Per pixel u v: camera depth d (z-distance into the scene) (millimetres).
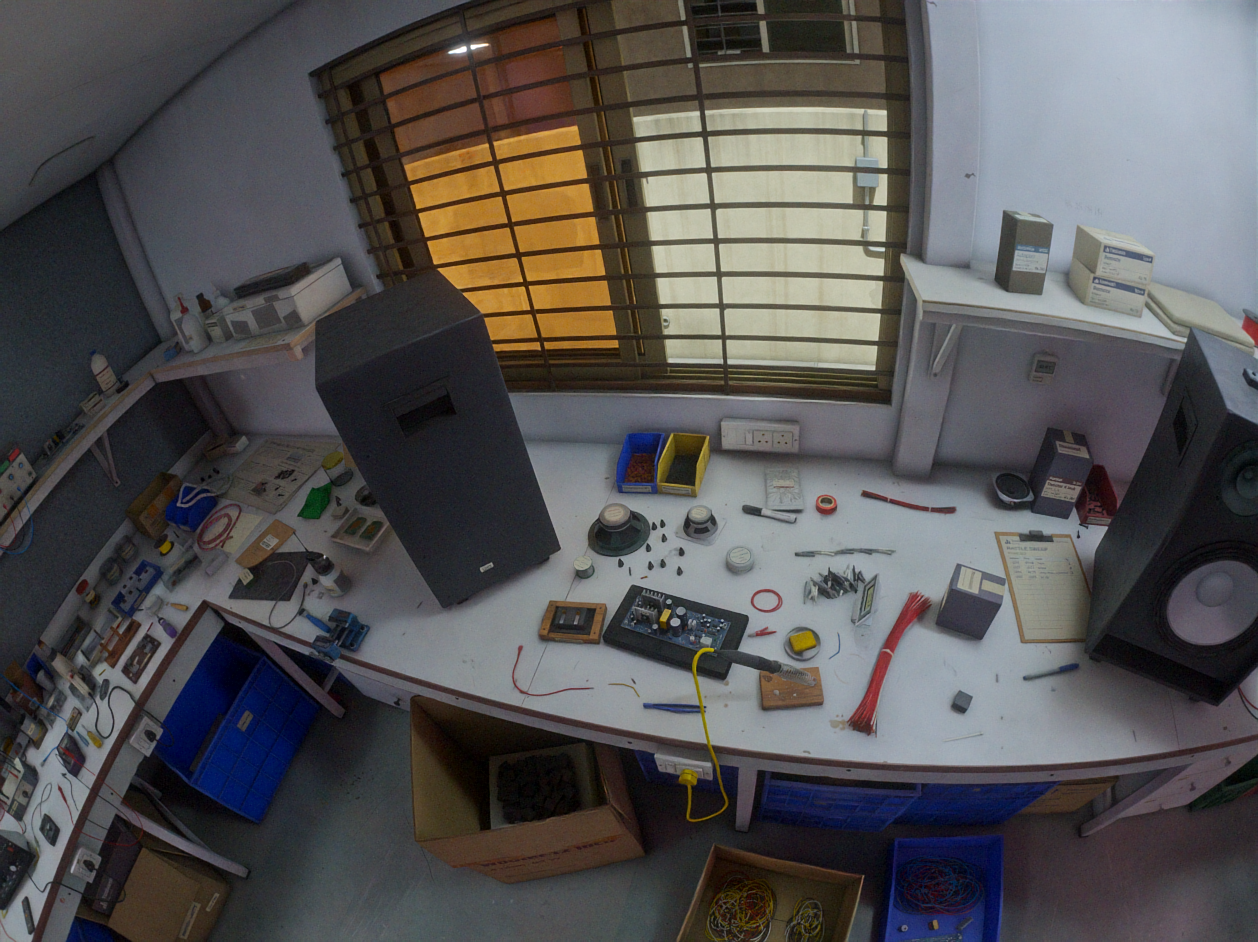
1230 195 559
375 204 1300
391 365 847
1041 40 592
